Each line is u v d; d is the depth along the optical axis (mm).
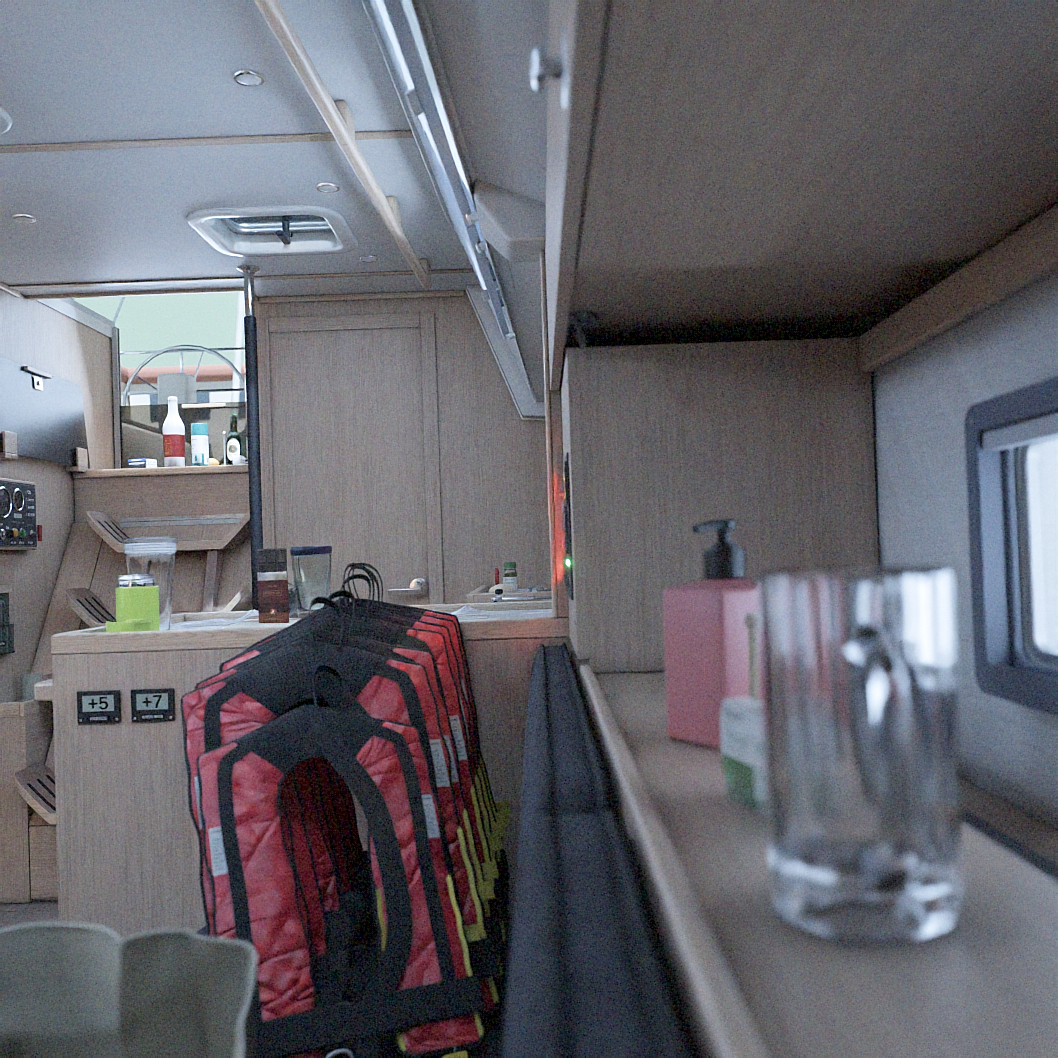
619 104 638
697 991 353
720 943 426
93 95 2119
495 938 1370
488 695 1748
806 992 377
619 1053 315
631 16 533
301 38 1917
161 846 1748
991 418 946
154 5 1787
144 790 1750
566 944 406
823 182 789
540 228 1694
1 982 685
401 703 1454
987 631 977
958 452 1111
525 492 3762
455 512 3763
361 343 3778
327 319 3771
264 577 2118
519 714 1747
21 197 2684
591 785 677
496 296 2445
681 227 887
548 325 1684
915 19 546
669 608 880
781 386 1379
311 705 1398
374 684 1459
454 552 3760
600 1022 337
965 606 1106
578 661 1537
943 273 1191
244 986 693
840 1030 347
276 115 2244
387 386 3774
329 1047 1164
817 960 405
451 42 1214
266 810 1299
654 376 1381
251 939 1205
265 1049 1141
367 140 2395
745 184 787
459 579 3758
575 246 932
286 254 3221
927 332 1137
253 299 3386
